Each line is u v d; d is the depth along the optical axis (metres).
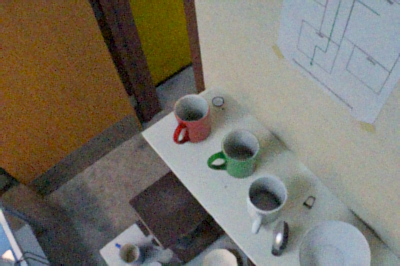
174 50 2.491
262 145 0.831
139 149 2.469
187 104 0.800
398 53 0.394
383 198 0.628
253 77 0.737
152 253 1.271
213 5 0.666
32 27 1.313
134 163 2.420
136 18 2.011
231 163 0.721
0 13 1.136
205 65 0.898
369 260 0.649
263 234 0.738
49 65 1.544
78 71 1.713
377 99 0.479
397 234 0.663
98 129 2.182
